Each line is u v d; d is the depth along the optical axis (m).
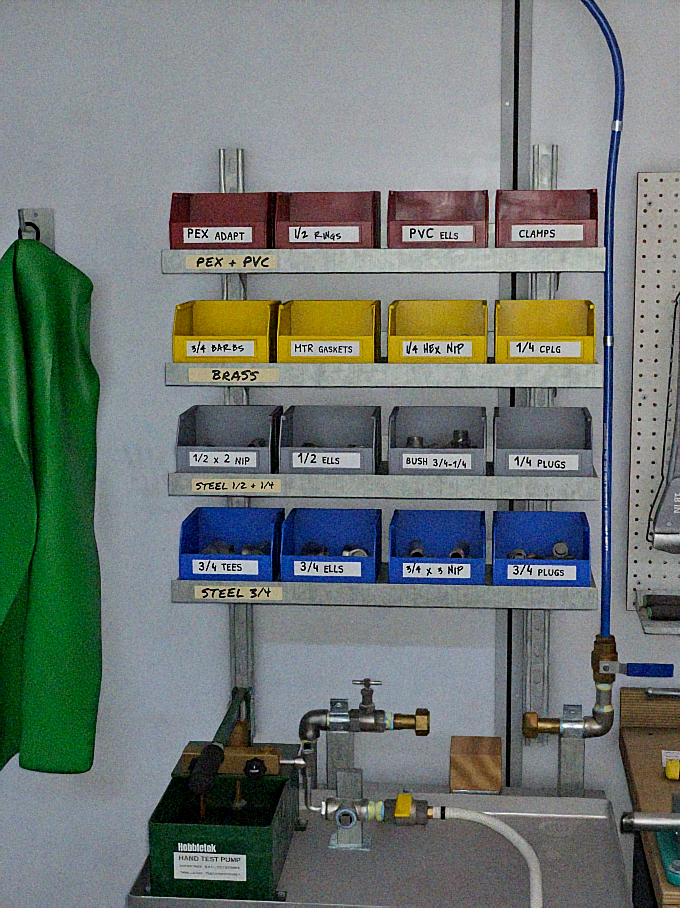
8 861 2.748
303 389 2.534
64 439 2.484
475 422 2.475
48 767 2.567
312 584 2.384
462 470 2.334
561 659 2.572
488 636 2.578
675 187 2.387
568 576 2.345
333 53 2.430
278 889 2.208
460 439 2.429
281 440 2.371
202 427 2.524
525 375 2.290
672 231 2.400
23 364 2.442
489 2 2.391
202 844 2.137
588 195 2.391
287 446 2.444
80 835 2.724
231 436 2.522
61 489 2.474
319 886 2.216
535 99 2.410
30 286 2.452
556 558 2.467
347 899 2.174
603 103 2.400
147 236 2.515
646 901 2.557
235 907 2.101
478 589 2.358
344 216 2.436
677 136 2.398
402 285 2.485
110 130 2.489
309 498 2.567
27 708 2.544
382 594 2.375
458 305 2.443
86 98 2.484
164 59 2.459
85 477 2.558
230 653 2.609
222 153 2.454
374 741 2.634
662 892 1.949
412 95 2.429
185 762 2.313
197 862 2.143
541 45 2.394
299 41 2.432
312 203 2.438
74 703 2.557
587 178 2.424
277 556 2.452
